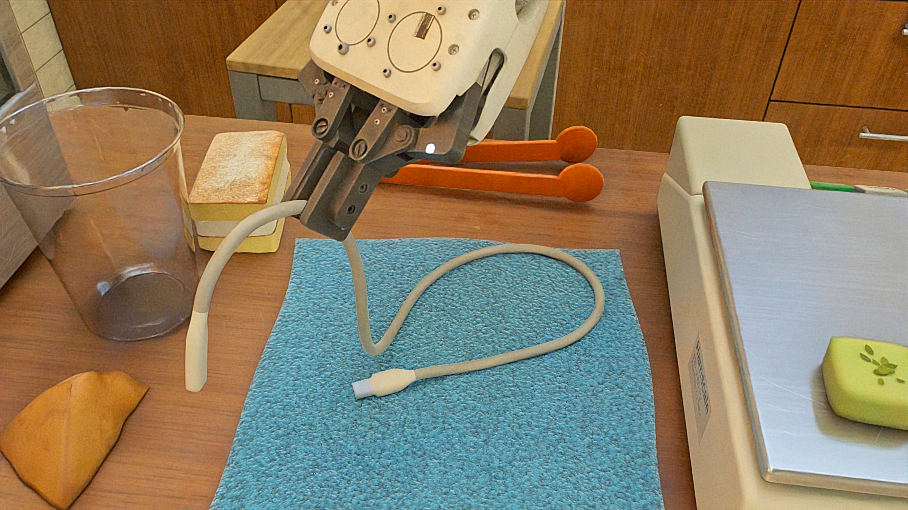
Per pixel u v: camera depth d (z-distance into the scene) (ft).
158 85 6.640
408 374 1.620
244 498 1.427
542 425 1.571
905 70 5.736
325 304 1.830
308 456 1.504
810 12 5.550
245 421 1.560
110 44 6.440
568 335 1.735
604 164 2.342
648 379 1.664
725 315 1.401
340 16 1.248
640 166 2.337
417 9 1.163
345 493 1.439
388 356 1.709
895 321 1.318
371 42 1.187
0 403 1.607
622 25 5.785
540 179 2.144
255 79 3.115
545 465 1.498
